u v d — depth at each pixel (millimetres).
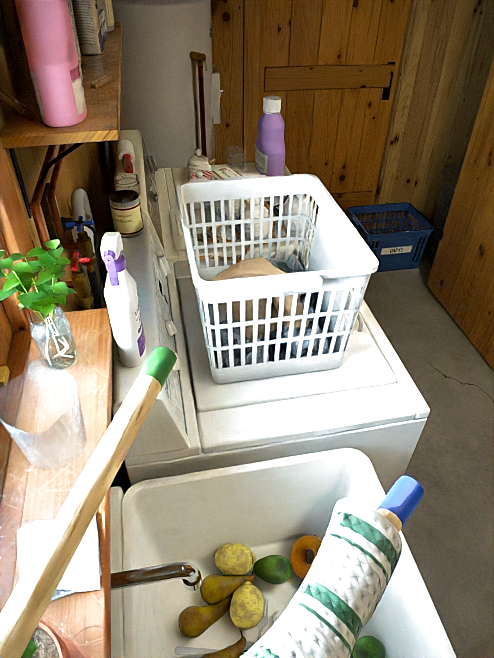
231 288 883
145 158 1754
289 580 1130
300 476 1041
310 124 2743
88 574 549
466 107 2819
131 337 856
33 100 935
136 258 1184
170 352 367
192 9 1795
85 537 582
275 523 1142
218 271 1351
